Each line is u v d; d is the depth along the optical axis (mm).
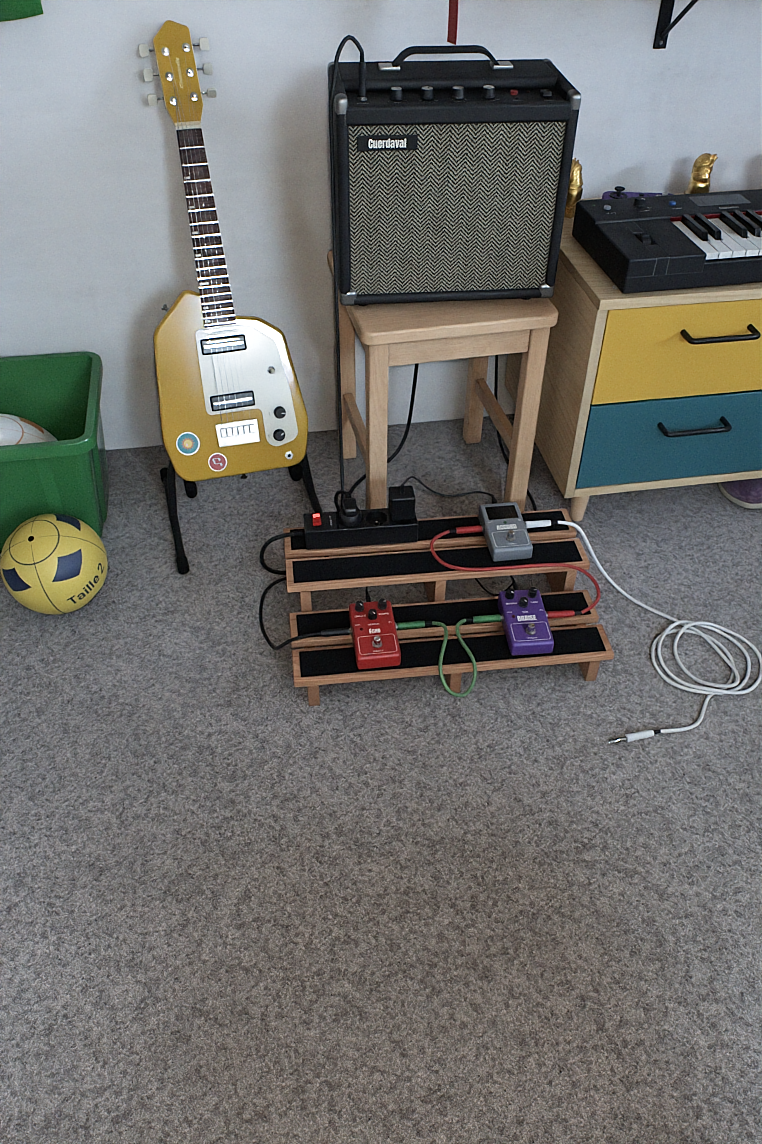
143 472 1954
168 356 1630
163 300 1811
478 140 1375
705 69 1701
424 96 1358
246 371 1671
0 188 1623
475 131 1366
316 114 1634
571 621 1559
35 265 1722
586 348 1549
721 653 1575
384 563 1577
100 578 1592
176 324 1619
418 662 1477
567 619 1556
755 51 1696
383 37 1572
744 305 1529
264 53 1556
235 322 1635
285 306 1864
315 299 1866
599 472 1715
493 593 1692
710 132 1782
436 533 1637
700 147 1798
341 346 1814
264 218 1740
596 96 1699
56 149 1597
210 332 1635
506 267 1514
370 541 1604
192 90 1519
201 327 1631
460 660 1481
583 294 1536
